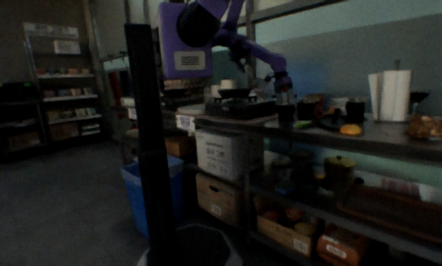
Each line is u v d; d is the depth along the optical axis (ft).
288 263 4.287
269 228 4.216
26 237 5.423
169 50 2.426
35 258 4.739
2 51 11.642
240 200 4.632
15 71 12.080
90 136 15.049
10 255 4.861
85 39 14.223
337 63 14.755
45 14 12.694
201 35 2.169
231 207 4.618
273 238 4.199
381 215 3.073
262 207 4.521
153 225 2.927
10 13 11.690
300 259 3.772
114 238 5.231
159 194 2.876
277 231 4.103
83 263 4.541
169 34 2.396
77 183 8.291
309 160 4.570
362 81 13.967
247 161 4.208
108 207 6.565
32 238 5.376
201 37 2.190
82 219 6.040
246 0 5.829
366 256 3.573
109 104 14.542
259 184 4.234
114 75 12.295
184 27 2.149
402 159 2.492
